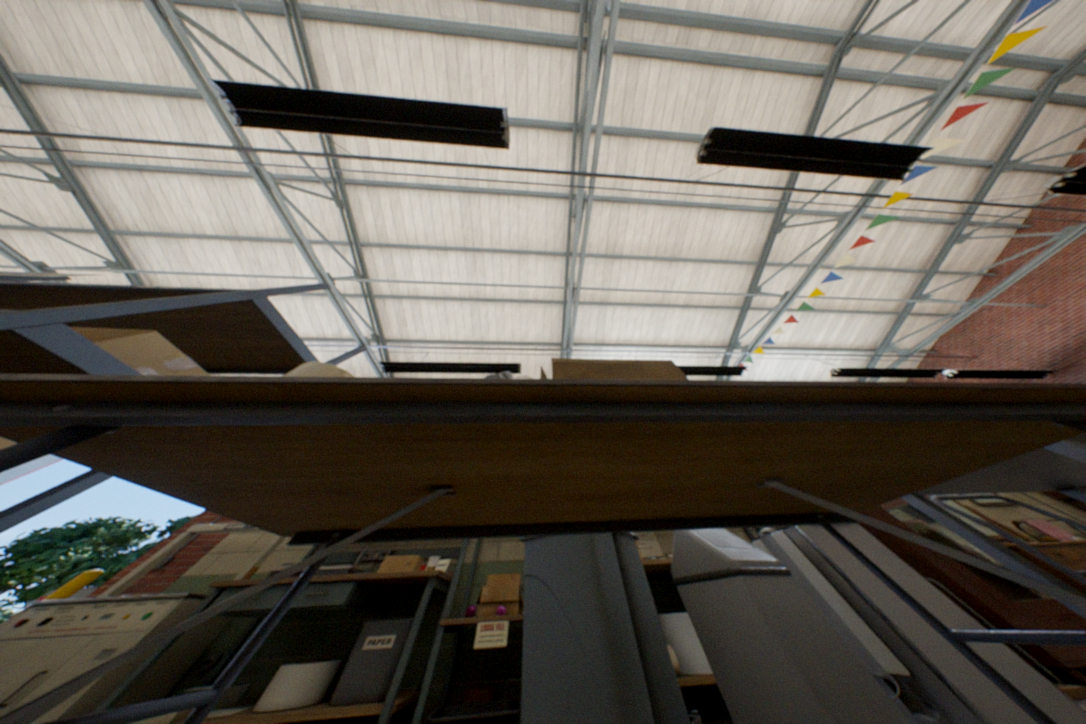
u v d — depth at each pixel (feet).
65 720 0.850
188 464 1.216
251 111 6.467
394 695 4.157
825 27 11.940
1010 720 2.559
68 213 13.473
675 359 19.742
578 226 11.383
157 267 14.804
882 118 10.687
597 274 16.605
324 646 5.895
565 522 2.214
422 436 1.143
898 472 1.753
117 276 14.866
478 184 14.104
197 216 13.895
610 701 2.254
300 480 1.394
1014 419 1.107
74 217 13.562
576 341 18.544
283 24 11.157
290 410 0.874
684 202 14.724
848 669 2.330
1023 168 15.316
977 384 1.113
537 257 15.923
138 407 0.853
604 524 2.211
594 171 10.021
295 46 10.981
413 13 11.267
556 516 2.085
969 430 1.360
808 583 3.925
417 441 1.170
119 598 5.203
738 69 12.767
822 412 1.015
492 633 4.915
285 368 3.646
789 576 3.090
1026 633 1.326
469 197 14.382
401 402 0.952
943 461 1.651
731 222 15.790
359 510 1.766
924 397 1.117
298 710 4.262
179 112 12.120
